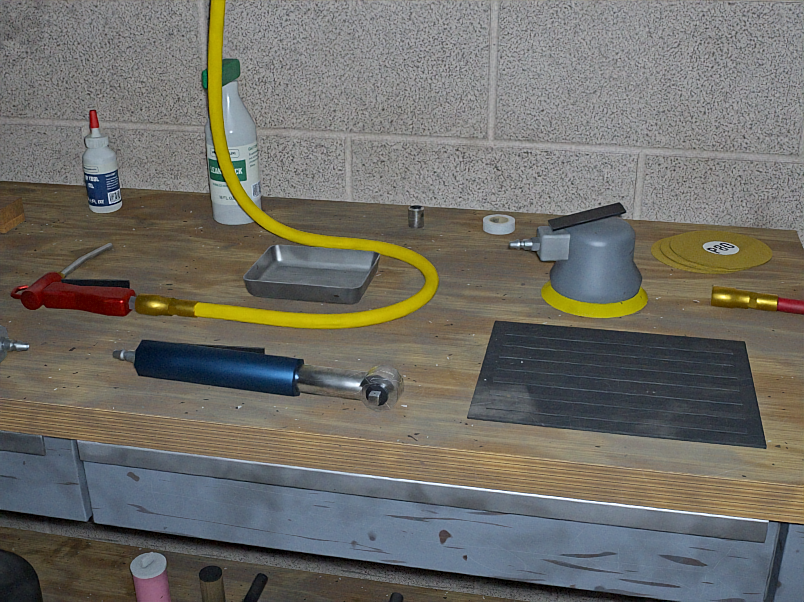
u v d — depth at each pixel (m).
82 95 1.462
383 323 1.073
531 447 0.853
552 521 0.905
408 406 0.917
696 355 0.993
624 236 1.071
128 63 1.425
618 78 1.290
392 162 1.404
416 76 1.345
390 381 0.893
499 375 0.961
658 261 1.220
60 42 1.433
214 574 1.602
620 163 1.336
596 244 1.064
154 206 1.422
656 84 1.282
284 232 1.263
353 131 1.397
